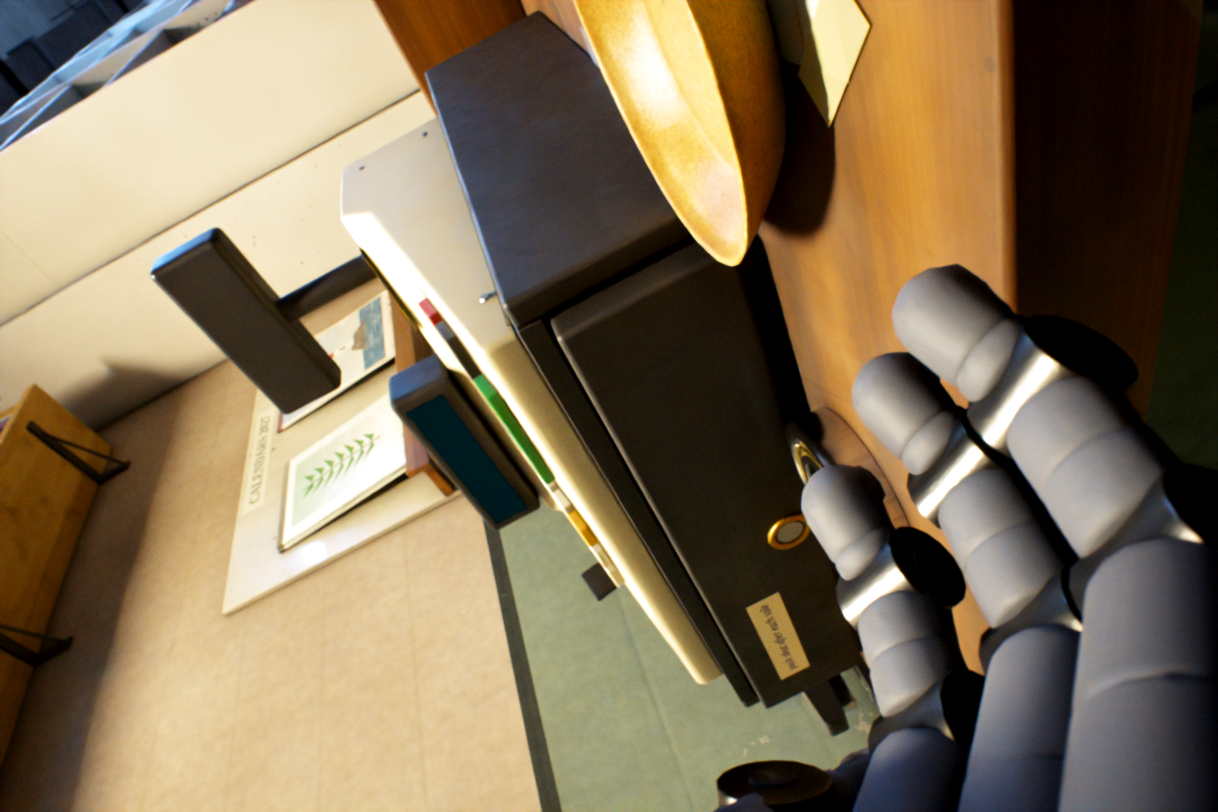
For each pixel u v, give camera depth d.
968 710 0.082
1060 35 0.114
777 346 0.346
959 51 0.122
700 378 0.324
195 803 0.929
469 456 0.646
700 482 0.365
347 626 1.038
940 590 0.094
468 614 0.969
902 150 0.156
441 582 1.026
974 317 0.079
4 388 1.693
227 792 0.922
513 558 1.005
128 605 1.272
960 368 0.081
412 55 0.670
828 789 0.085
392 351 1.420
